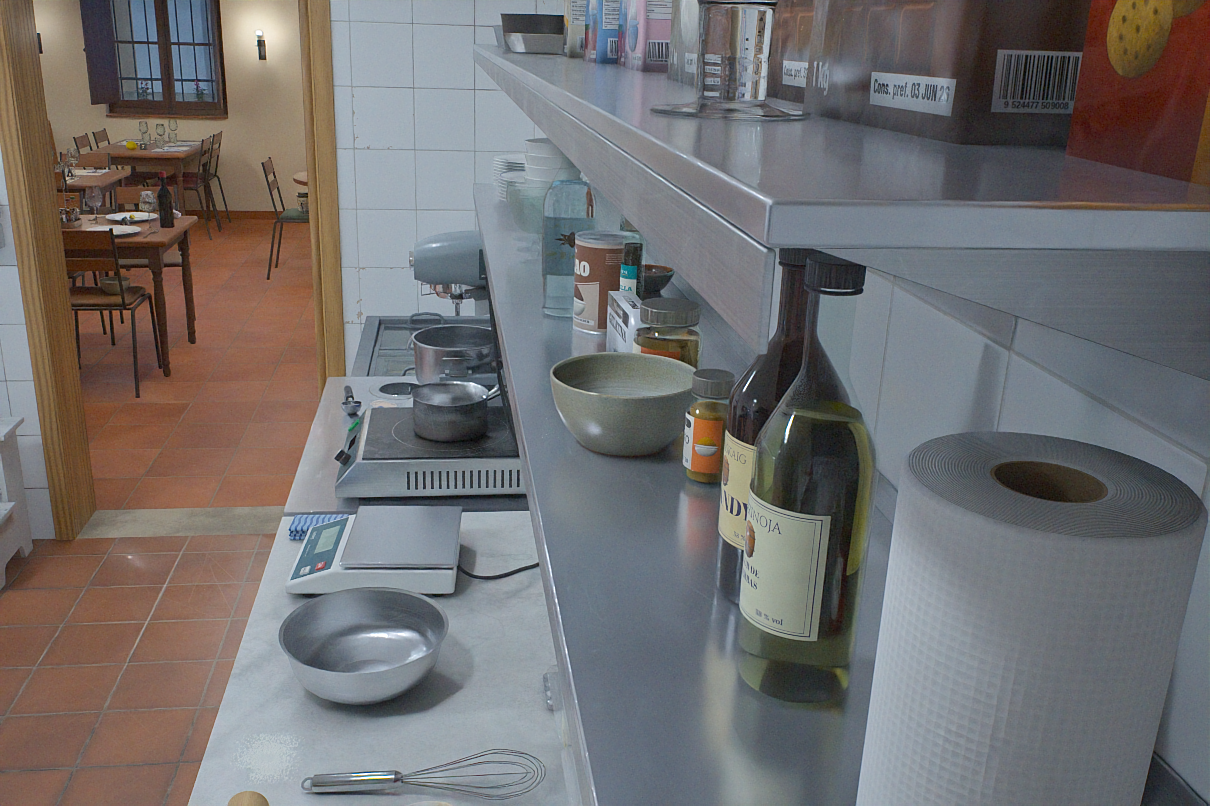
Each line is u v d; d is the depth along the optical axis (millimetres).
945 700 404
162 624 3469
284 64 10216
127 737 2918
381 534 1927
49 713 3008
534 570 1974
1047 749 390
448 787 1386
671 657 713
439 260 2514
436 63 3639
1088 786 396
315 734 1498
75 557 3879
